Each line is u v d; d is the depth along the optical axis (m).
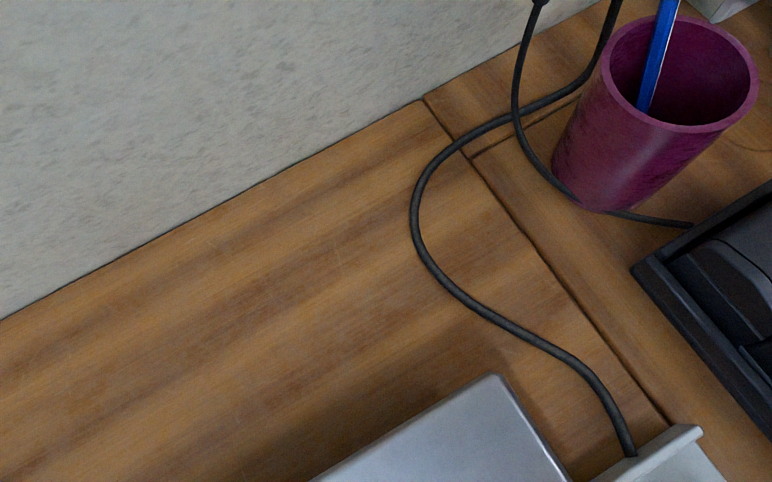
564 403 0.272
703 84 0.259
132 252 0.327
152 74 0.226
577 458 0.261
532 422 0.220
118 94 0.226
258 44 0.243
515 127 0.323
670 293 0.264
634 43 0.257
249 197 0.334
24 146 0.223
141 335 0.305
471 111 0.345
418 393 0.280
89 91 0.217
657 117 0.297
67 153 0.239
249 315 0.304
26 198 0.250
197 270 0.318
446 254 0.308
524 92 0.347
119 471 0.277
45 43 0.190
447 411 0.221
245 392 0.288
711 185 0.311
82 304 0.316
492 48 0.357
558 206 0.314
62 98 0.213
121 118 0.238
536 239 0.308
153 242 0.328
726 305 0.245
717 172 0.313
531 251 0.305
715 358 0.258
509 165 0.327
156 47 0.216
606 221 0.308
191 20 0.214
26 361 0.305
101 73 0.213
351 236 0.318
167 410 0.288
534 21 0.260
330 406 0.281
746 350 0.252
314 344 0.295
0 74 0.191
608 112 0.238
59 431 0.288
